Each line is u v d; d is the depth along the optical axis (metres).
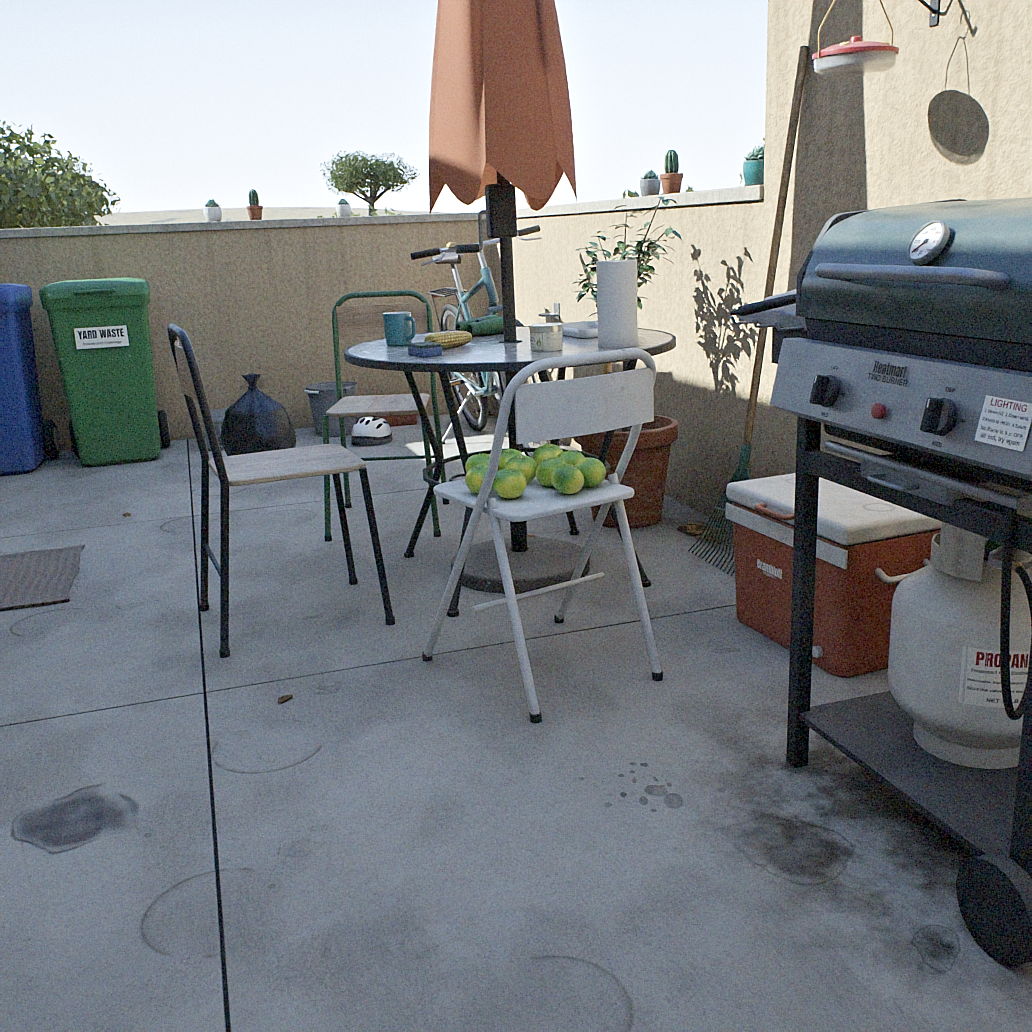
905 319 1.537
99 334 4.842
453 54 2.743
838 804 1.894
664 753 2.102
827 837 1.795
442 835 1.848
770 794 1.936
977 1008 1.397
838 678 2.410
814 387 1.657
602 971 1.495
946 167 2.406
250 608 3.025
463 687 2.444
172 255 5.428
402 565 3.360
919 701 1.759
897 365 1.523
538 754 2.118
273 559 3.478
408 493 4.286
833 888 1.658
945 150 2.402
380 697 2.409
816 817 1.856
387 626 2.843
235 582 3.260
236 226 5.478
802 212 2.976
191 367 2.491
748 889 1.664
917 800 1.679
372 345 3.130
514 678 2.481
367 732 2.242
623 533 2.431
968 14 2.284
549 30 2.719
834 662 2.411
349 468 2.730
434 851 1.801
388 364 2.715
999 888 1.455
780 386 1.806
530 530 3.691
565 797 1.955
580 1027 1.392
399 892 1.693
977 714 1.695
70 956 1.573
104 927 1.636
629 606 2.918
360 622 2.880
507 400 2.080
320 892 1.701
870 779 1.974
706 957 1.515
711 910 1.617
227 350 5.633
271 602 3.068
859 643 2.389
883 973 1.468
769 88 3.058
